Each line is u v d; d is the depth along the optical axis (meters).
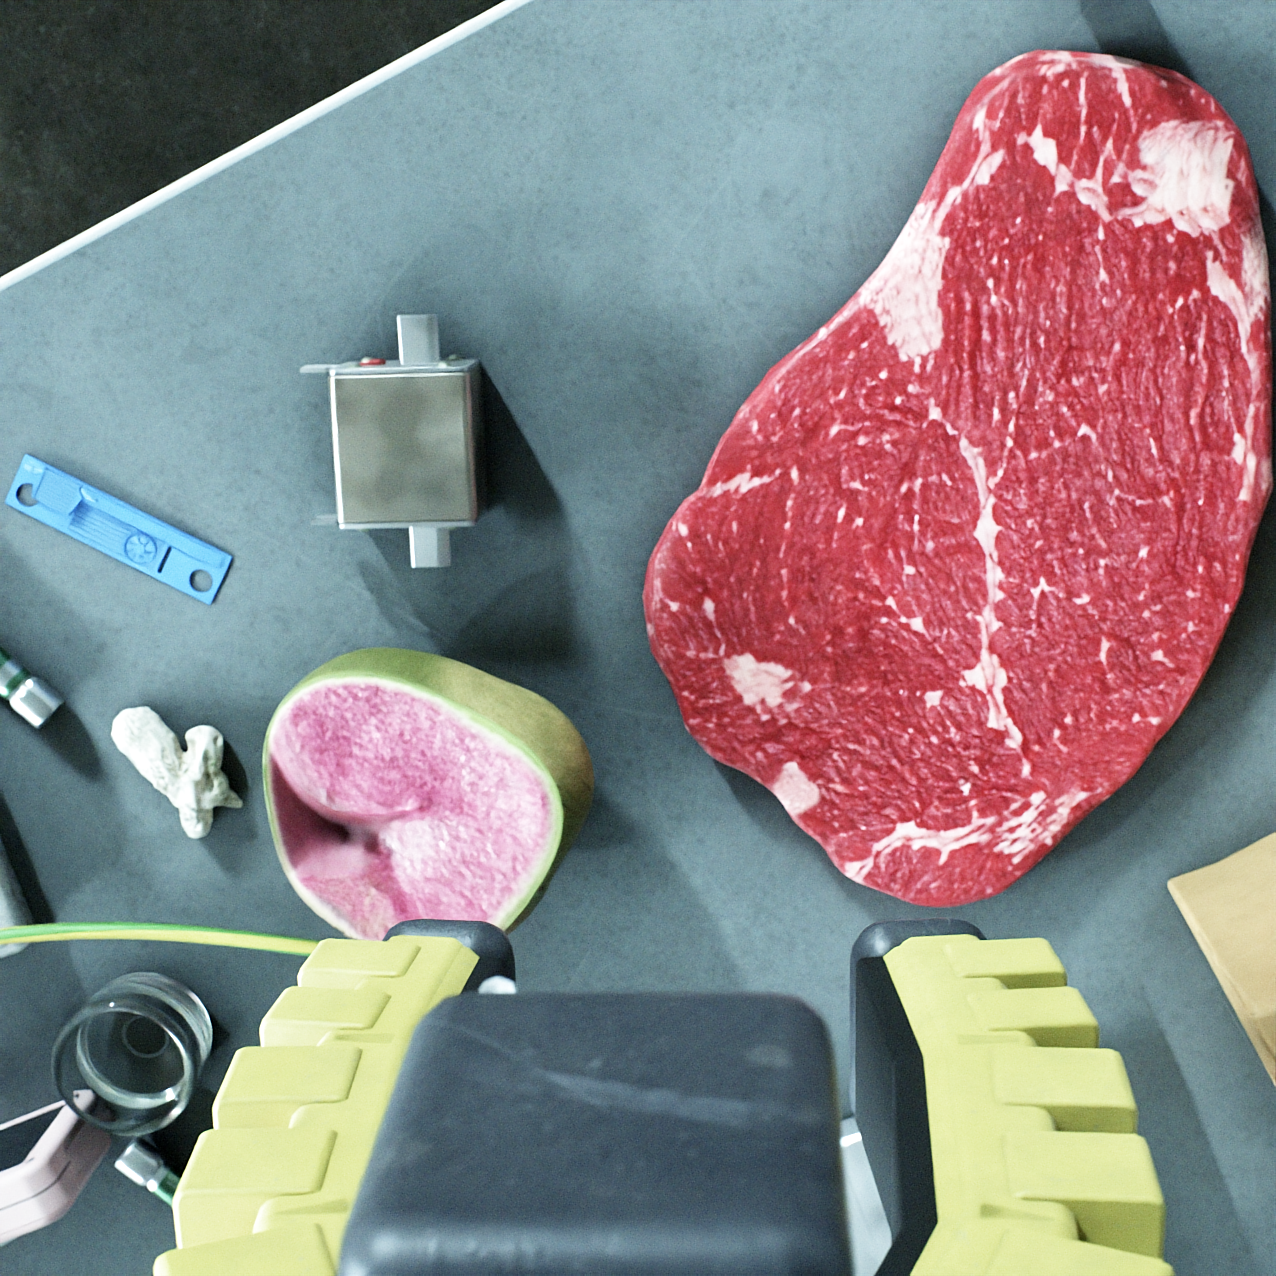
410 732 0.589
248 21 1.351
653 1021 0.100
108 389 0.625
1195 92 0.572
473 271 0.611
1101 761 0.619
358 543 0.633
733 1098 0.092
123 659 0.646
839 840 0.630
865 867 0.631
